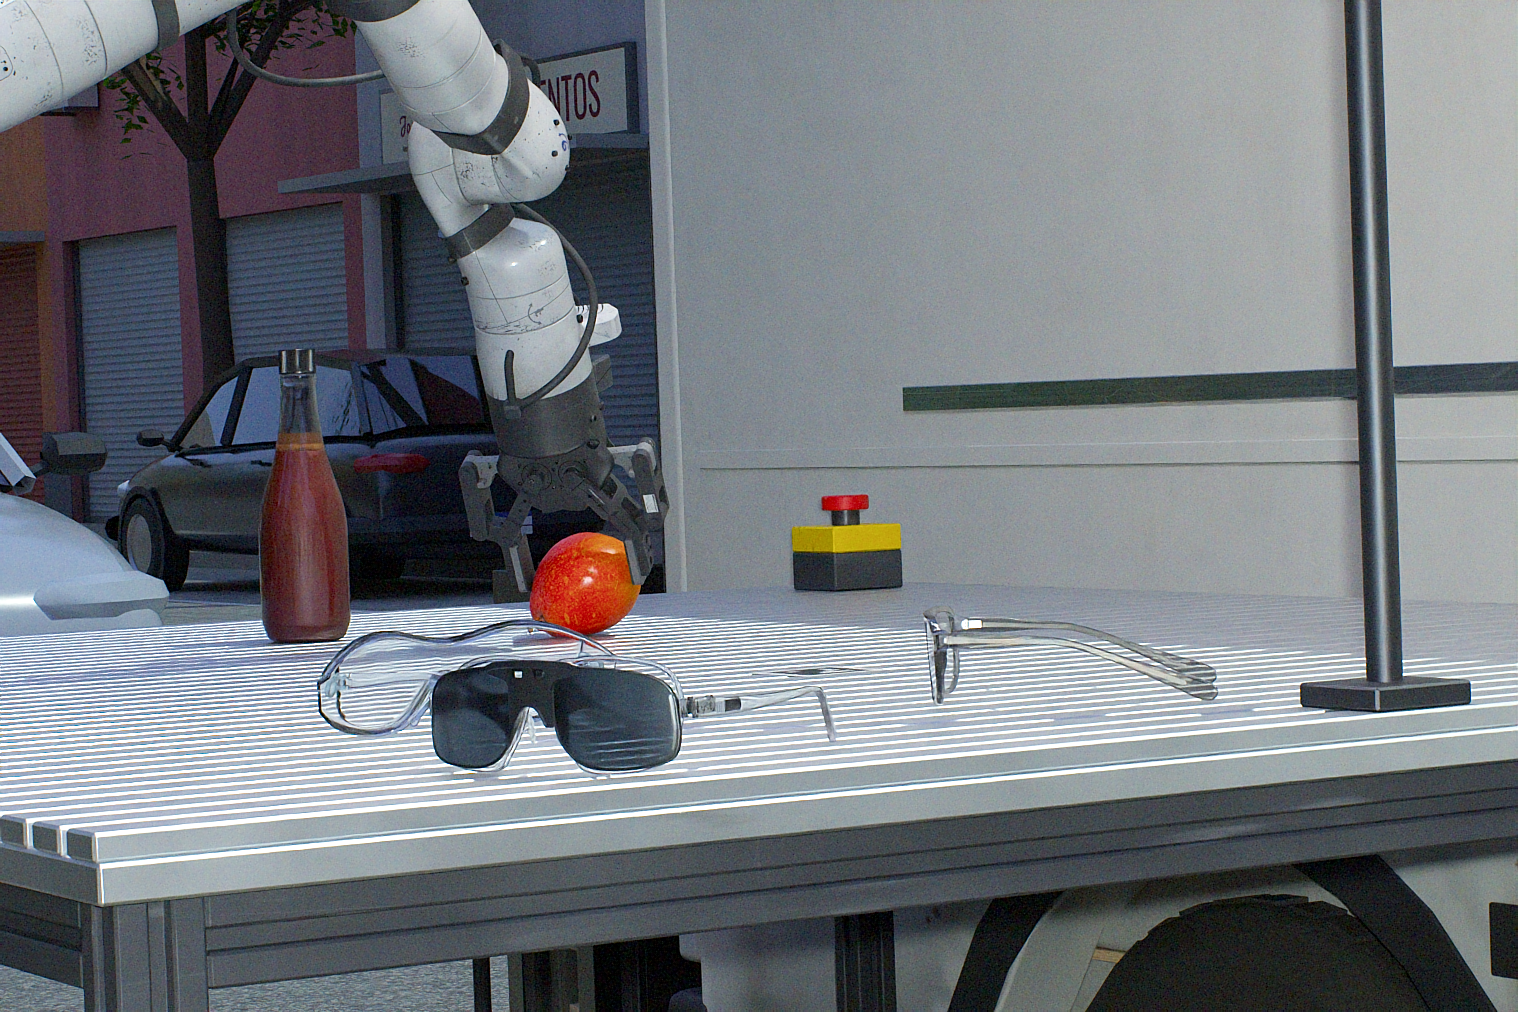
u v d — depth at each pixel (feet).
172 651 9.071
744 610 9.952
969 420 11.276
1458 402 9.514
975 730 6.107
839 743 5.964
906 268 11.514
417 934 5.301
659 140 12.689
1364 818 6.181
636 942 13.879
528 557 9.067
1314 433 9.978
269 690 7.622
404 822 5.269
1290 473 10.066
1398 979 10.068
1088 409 10.788
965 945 11.417
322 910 5.229
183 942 5.127
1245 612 9.042
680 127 12.573
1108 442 10.718
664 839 5.460
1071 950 11.284
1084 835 5.903
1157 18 10.447
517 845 5.342
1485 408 9.434
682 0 12.526
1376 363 6.247
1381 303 6.246
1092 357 10.762
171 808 5.367
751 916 5.571
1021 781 5.769
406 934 5.294
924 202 11.419
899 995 11.725
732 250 12.338
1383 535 6.255
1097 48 10.677
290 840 5.183
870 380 11.704
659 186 12.703
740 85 12.252
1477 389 9.435
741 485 12.357
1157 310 10.506
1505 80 9.322
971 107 11.195
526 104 8.377
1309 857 6.088
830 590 10.797
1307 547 10.022
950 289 11.327
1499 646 7.583
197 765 5.995
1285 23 10.000
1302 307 9.995
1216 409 10.311
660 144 12.685
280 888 5.199
